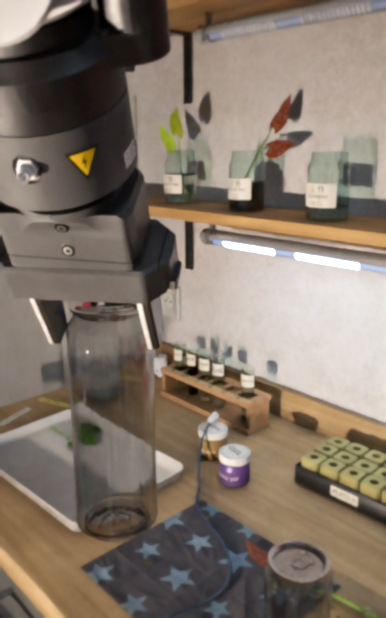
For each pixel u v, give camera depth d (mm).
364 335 1108
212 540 877
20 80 268
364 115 1031
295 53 1114
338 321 1146
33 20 232
